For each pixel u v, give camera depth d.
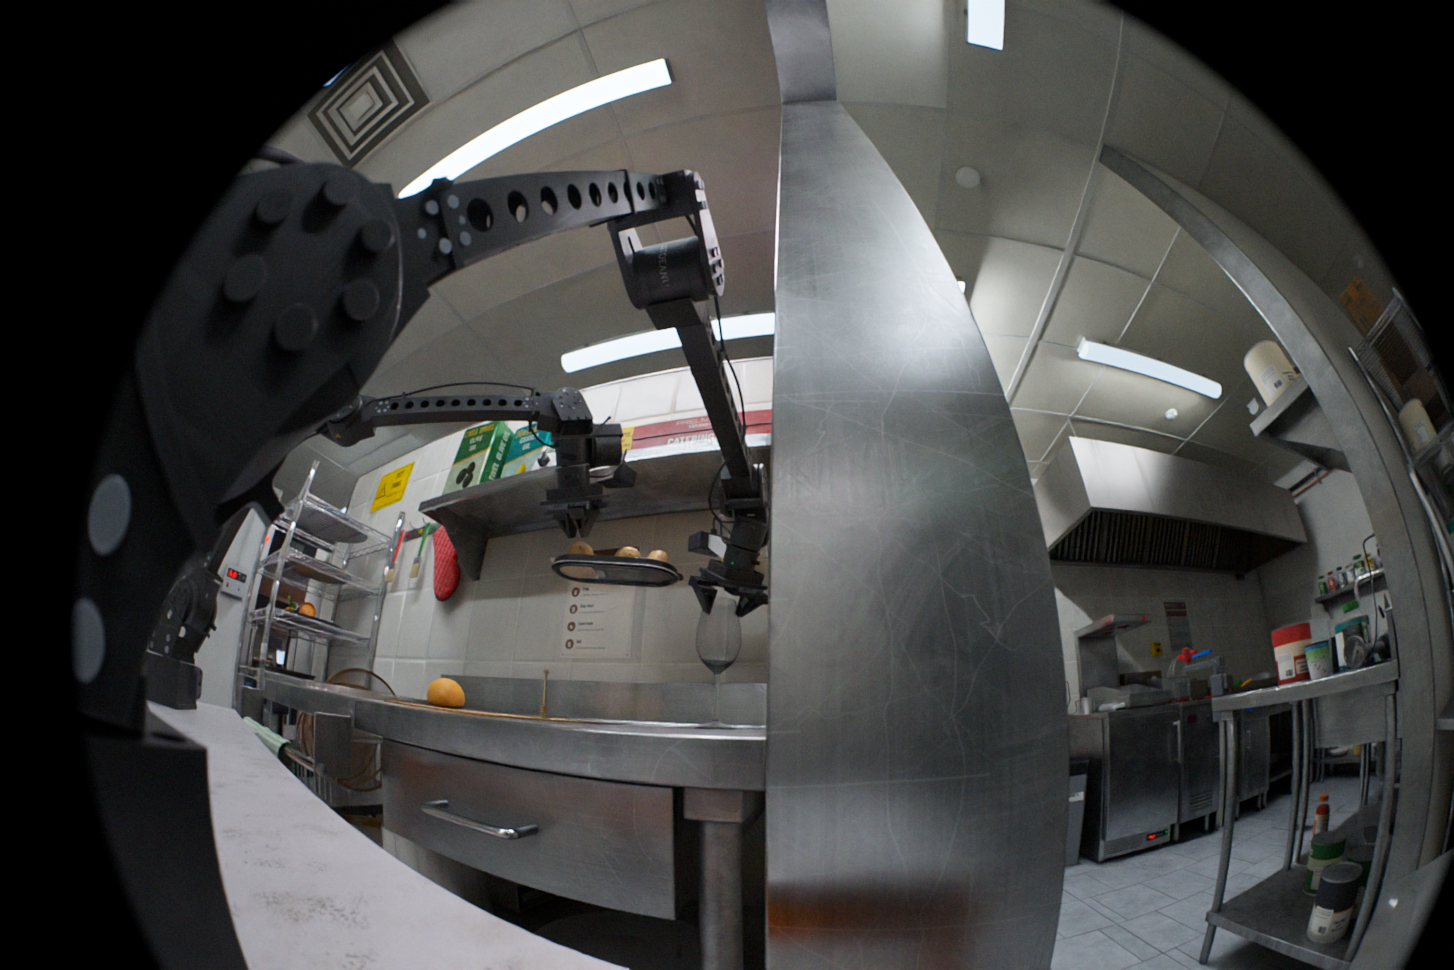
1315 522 1.613
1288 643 0.632
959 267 1.373
